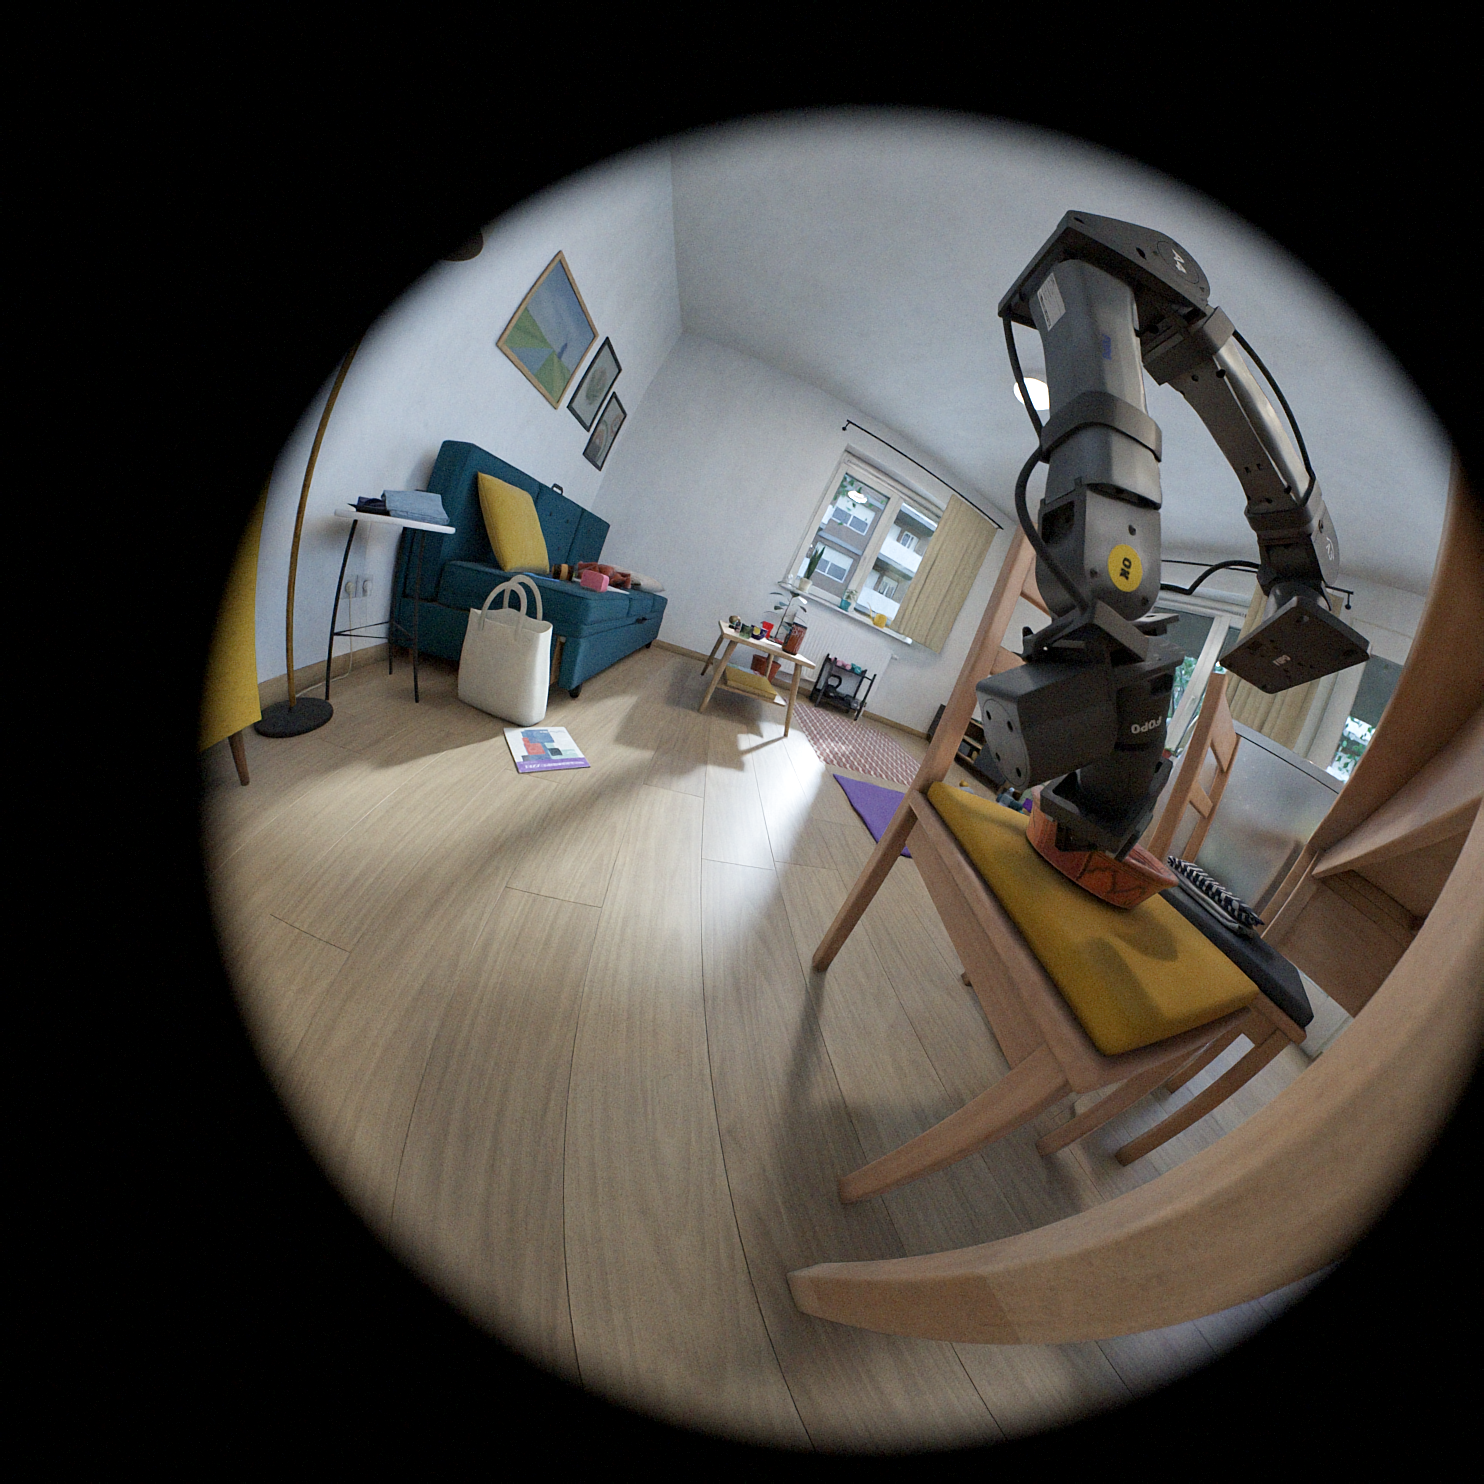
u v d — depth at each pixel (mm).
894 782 2052
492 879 445
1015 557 444
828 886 934
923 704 3895
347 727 390
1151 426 113
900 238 623
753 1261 189
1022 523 157
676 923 607
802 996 590
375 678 568
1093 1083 149
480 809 541
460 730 680
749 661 3056
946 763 501
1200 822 745
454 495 575
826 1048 510
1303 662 179
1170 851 924
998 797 2773
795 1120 378
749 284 1010
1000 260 623
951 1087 510
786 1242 221
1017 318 134
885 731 3454
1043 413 1567
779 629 3022
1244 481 155
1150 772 210
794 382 2002
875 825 1385
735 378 1841
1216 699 498
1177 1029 180
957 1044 608
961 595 3307
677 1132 298
